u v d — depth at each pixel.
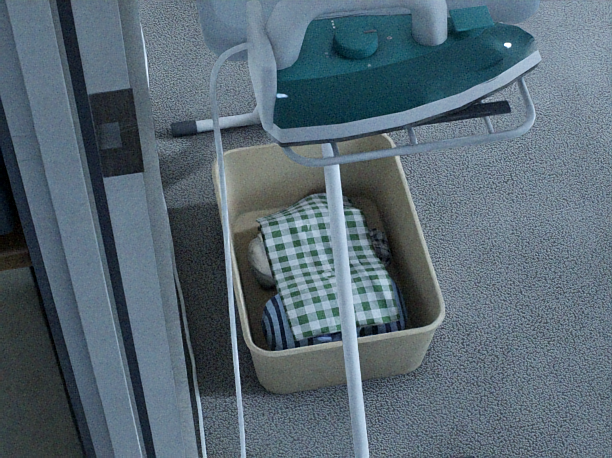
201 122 2.359
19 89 0.984
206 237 2.233
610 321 2.127
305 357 1.946
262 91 1.172
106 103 1.013
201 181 2.307
